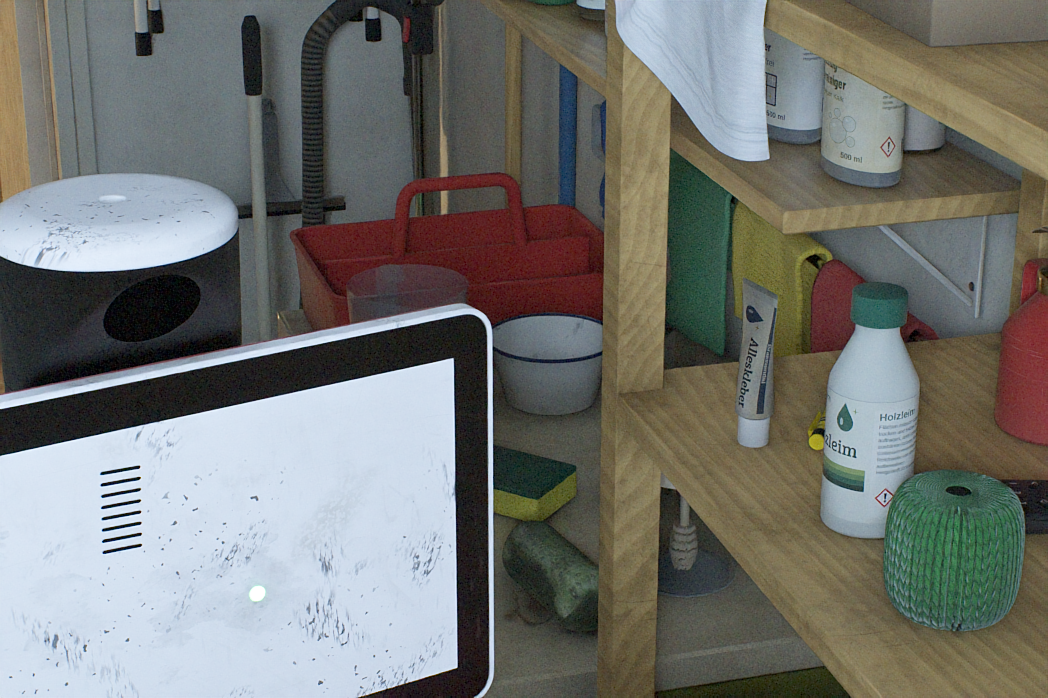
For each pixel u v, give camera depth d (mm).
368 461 720
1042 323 1329
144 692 702
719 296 2019
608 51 1373
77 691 688
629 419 1411
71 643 681
